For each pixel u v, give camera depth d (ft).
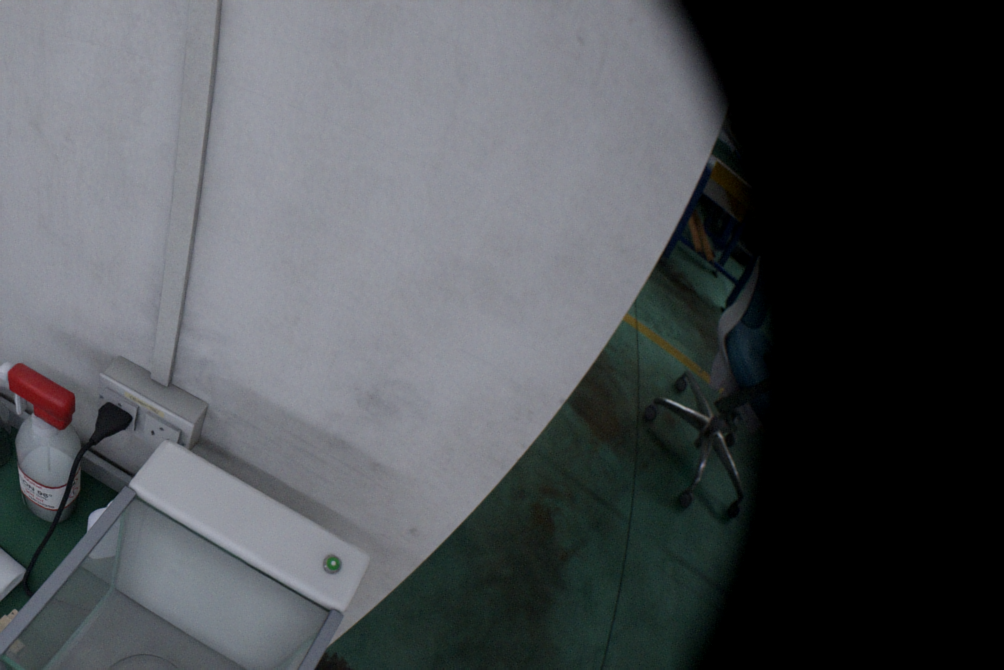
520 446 1.468
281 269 1.715
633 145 0.832
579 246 1.057
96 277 2.251
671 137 0.748
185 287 1.971
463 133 1.124
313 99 1.329
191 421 2.242
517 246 1.181
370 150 1.313
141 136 1.733
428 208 1.298
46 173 2.071
